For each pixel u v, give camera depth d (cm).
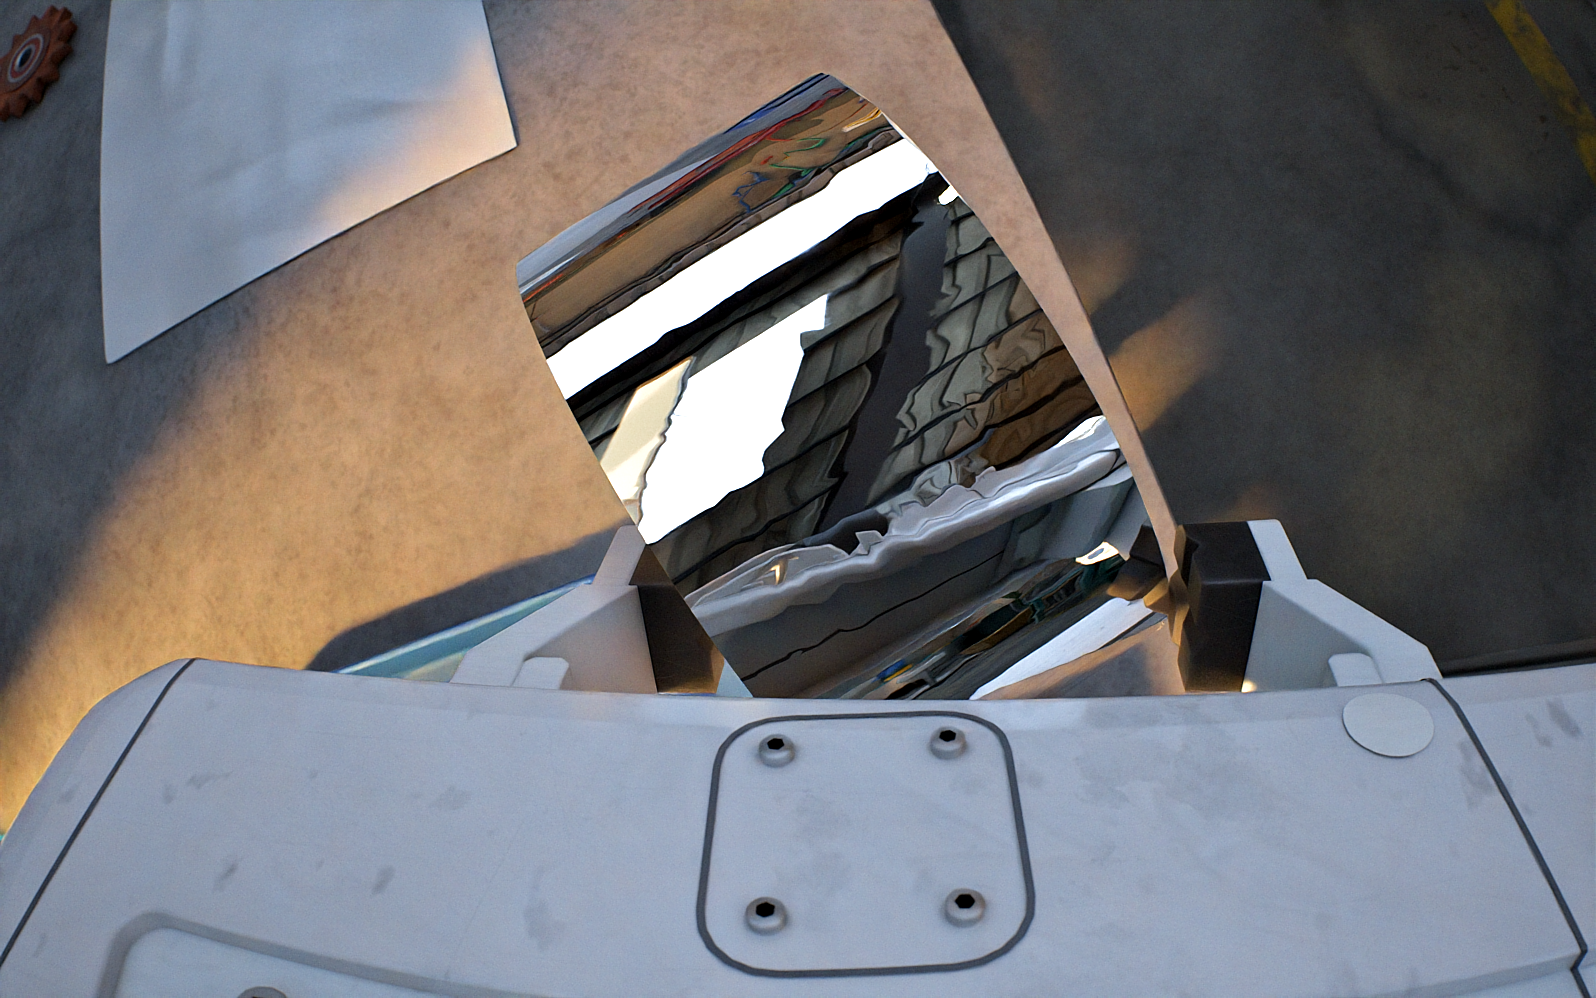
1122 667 31.3
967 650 13.1
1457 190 118.1
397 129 39.5
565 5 39.7
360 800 9.1
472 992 7.4
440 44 40.1
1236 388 117.6
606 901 8.1
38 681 37.2
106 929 7.5
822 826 8.7
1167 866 7.9
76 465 39.1
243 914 7.8
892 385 12.2
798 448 12.2
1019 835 8.4
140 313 39.9
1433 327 115.1
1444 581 108.8
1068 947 7.4
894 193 12.7
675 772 9.4
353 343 37.7
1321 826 8.0
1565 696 8.7
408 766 9.6
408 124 39.4
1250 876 7.7
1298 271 119.3
